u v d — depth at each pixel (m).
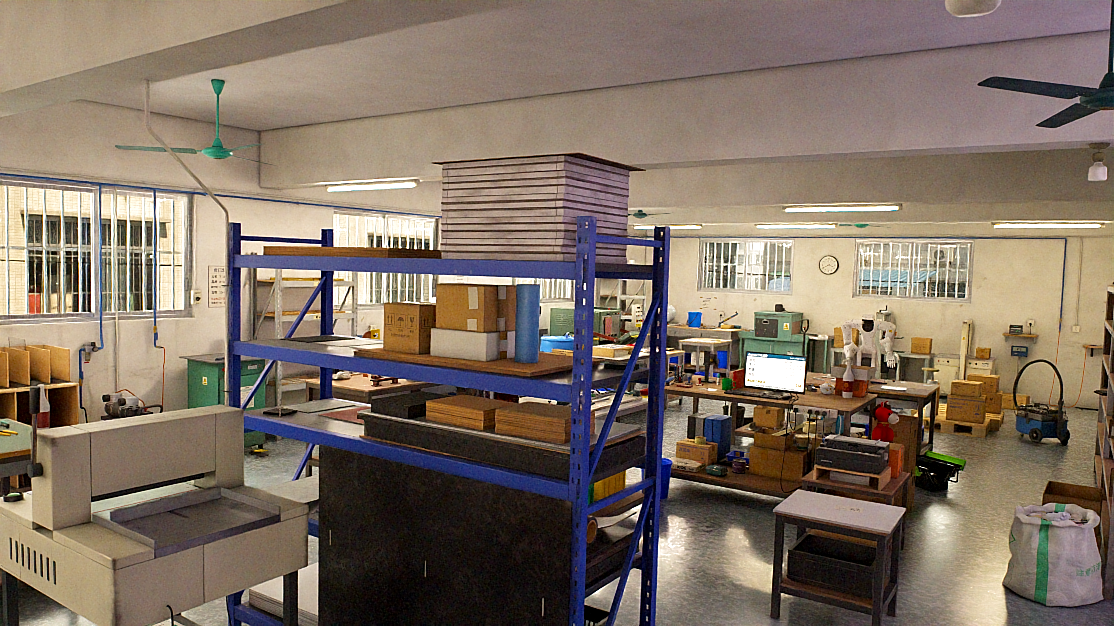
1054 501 4.990
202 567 2.610
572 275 2.588
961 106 4.399
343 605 3.281
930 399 7.843
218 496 3.014
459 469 2.902
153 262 7.147
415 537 3.025
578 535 2.614
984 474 7.285
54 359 6.302
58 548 2.571
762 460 6.353
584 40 4.530
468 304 3.024
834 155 4.888
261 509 2.903
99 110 6.694
